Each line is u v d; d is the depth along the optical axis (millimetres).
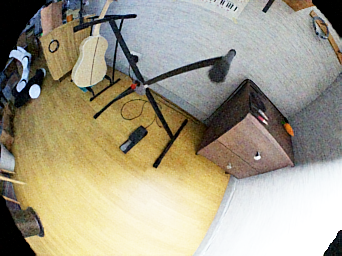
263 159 467
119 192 590
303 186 237
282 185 374
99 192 536
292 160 351
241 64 525
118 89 945
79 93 774
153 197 650
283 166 408
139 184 662
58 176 431
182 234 567
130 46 760
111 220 475
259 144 420
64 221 288
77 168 536
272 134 347
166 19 475
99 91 864
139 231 502
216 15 349
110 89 915
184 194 722
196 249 515
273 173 490
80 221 366
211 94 815
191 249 511
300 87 354
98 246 318
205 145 663
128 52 435
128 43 738
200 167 858
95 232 376
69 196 416
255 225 356
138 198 615
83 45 409
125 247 399
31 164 289
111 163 657
